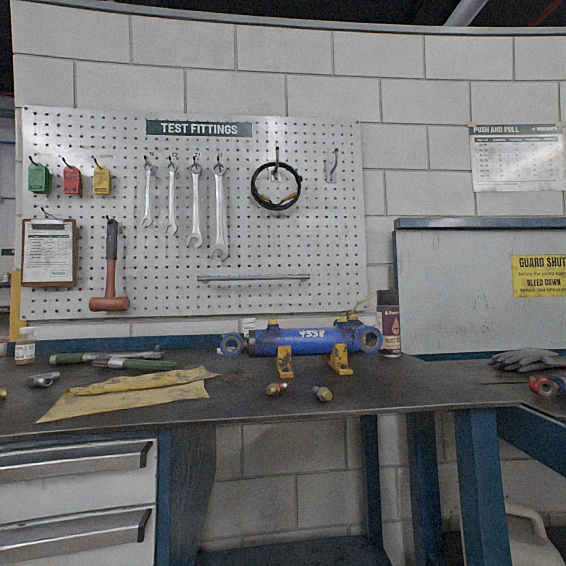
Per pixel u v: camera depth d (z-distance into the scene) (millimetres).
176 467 509
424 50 1268
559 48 1321
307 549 1023
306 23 1215
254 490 1097
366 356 875
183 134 1125
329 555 1000
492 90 1284
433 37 1272
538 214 1270
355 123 1193
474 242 1149
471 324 1128
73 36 1131
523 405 655
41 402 561
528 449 594
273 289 1123
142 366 759
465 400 516
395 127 1232
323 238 1153
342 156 1180
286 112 1197
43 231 1025
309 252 1144
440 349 1111
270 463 1107
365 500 1063
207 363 835
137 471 469
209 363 834
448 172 1244
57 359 852
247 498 1093
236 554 1013
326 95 1212
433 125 1254
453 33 1276
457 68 1274
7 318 4821
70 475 460
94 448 458
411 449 1044
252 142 1149
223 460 1092
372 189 1207
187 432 591
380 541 1040
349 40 1236
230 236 1120
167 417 474
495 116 1278
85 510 459
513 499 1186
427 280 1122
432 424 1014
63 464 431
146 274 1083
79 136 1090
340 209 1166
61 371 783
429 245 1131
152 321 1102
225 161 1135
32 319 1039
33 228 1020
